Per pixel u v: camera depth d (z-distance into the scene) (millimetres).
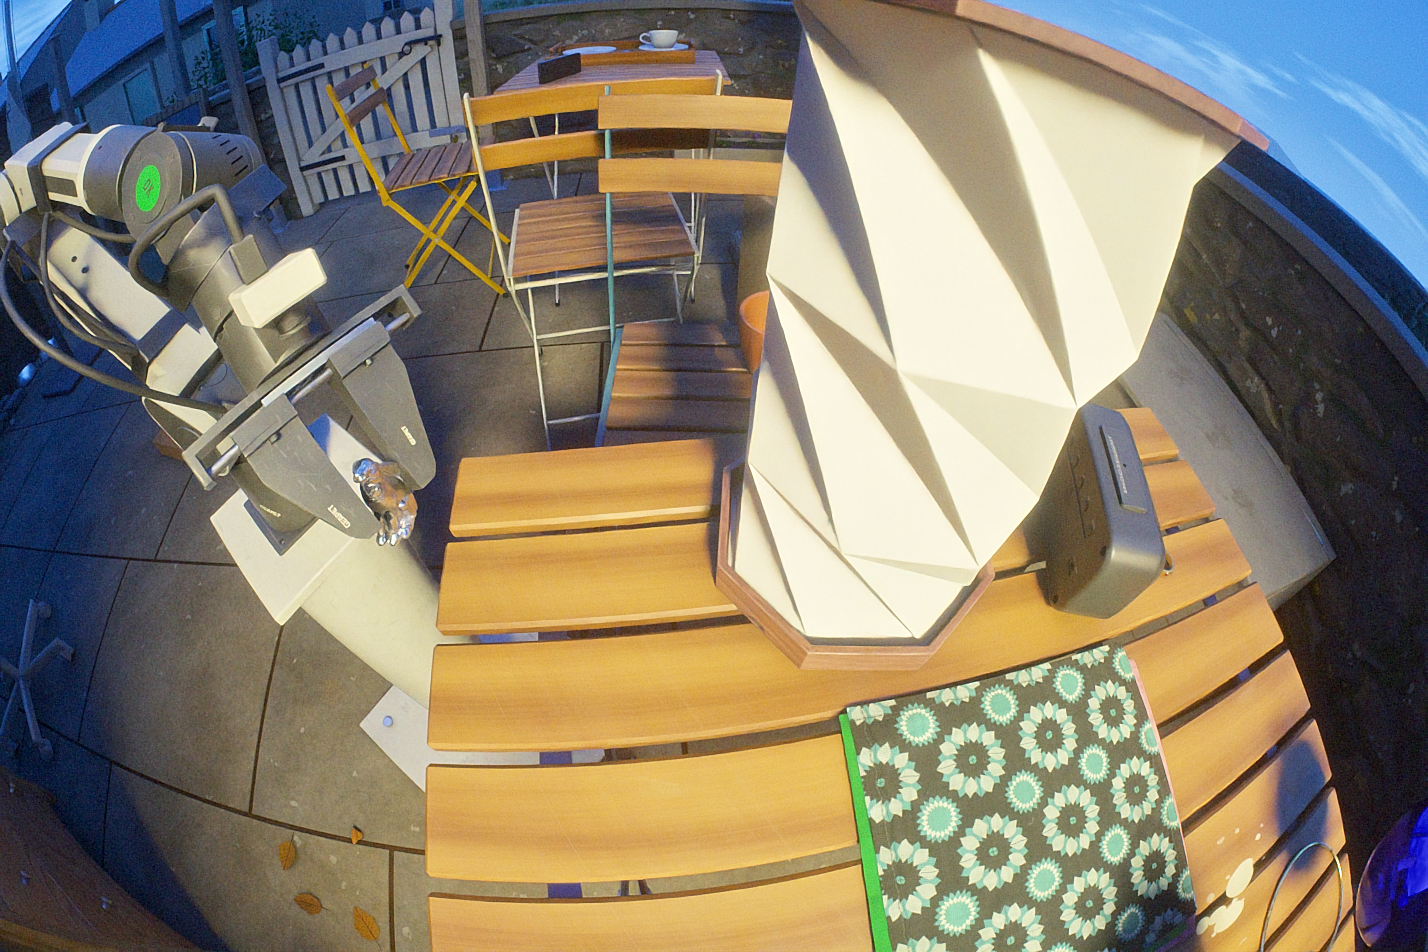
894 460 186
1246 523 672
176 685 812
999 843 198
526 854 199
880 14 91
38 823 303
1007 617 285
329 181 2337
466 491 333
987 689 253
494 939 169
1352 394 578
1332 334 616
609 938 176
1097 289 123
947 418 158
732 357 849
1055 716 239
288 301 168
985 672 264
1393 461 470
